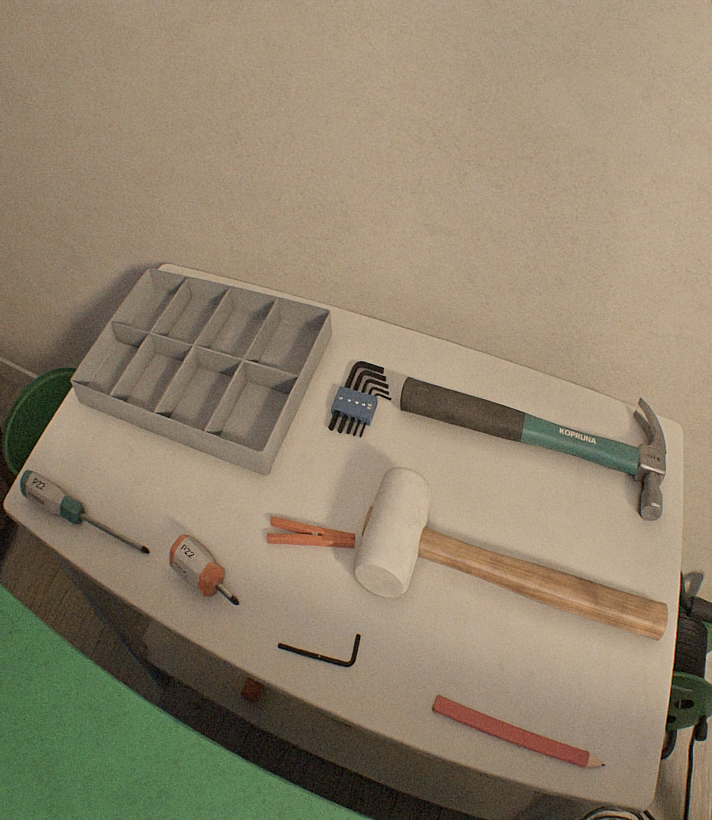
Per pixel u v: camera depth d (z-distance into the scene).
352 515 0.590
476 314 0.740
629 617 0.493
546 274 0.660
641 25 0.423
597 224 0.590
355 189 0.686
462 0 0.484
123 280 0.971
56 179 0.860
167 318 0.728
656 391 0.695
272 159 0.699
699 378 0.650
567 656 0.501
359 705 0.480
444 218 0.667
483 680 0.492
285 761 0.952
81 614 1.093
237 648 0.508
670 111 0.466
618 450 0.604
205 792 0.236
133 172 0.792
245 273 0.849
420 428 0.653
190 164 0.747
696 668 0.798
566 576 0.516
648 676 0.481
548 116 0.534
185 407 0.666
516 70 0.514
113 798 0.228
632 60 0.452
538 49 0.489
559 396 0.681
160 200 0.812
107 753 0.241
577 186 0.571
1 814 0.214
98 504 0.591
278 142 0.679
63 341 1.205
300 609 0.532
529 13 0.467
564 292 0.665
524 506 0.595
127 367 0.663
